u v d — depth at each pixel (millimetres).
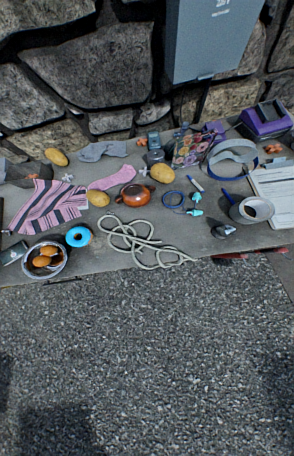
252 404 834
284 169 435
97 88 446
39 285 1242
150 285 1112
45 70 388
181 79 381
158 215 450
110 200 492
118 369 974
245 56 416
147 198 434
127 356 991
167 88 473
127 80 433
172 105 551
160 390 908
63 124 546
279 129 447
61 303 1166
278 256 1058
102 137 625
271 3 331
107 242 444
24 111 469
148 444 840
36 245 427
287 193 411
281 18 375
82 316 1114
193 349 951
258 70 478
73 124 549
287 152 458
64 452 878
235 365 897
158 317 1039
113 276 1180
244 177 446
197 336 974
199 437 819
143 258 413
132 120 594
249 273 1051
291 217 388
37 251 445
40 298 1203
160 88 495
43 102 457
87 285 1184
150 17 342
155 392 908
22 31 320
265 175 438
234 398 850
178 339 982
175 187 474
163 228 434
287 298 972
